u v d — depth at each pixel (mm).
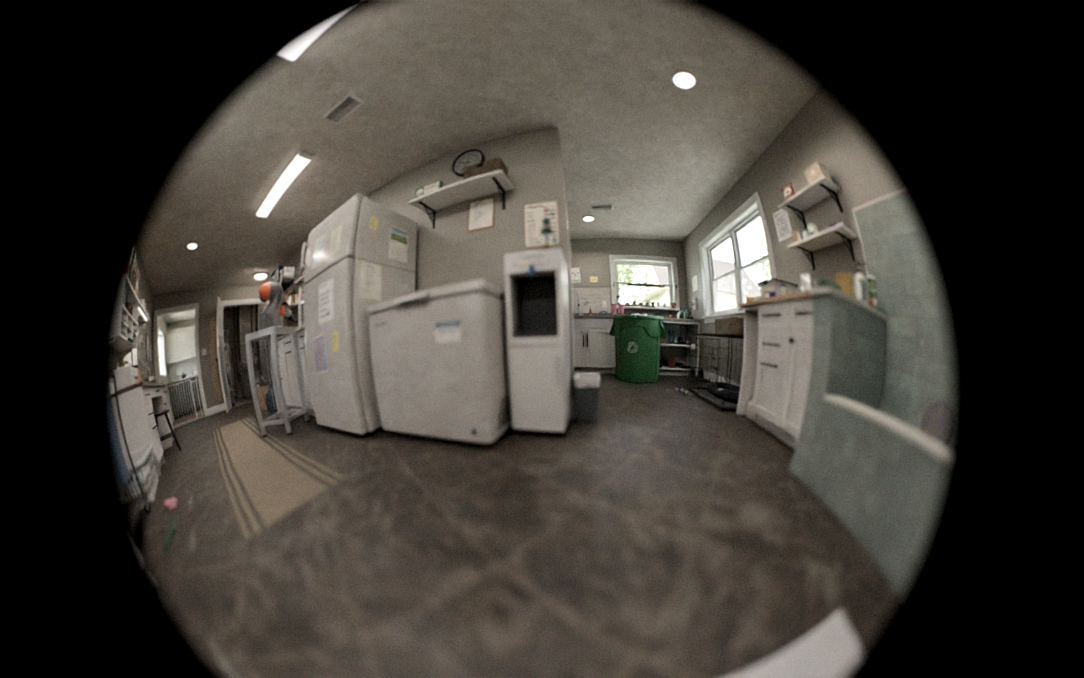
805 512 438
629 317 2713
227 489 505
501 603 422
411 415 1328
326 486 795
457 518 726
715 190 1583
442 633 325
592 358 3702
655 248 3490
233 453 844
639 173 1699
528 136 1234
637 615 355
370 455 1141
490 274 1615
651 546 556
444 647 291
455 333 1134
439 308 1126
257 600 181
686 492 769
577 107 909
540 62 479
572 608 403
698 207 2068
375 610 340
